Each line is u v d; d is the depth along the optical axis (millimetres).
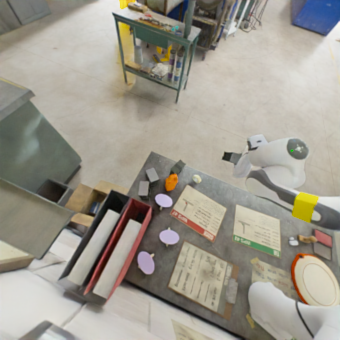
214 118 2261
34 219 553
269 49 3587
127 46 2835
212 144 2026
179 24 1754
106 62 2529
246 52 3362
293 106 2667
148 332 396
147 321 446
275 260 761
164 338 403
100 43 2761
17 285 349
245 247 771
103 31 2964
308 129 2435
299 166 423
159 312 534
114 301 471
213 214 824
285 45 3815
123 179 1637
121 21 1657
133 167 1718
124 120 2013
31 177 1098
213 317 628
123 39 2928
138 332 379
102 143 1807
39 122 992
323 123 2559
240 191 913
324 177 2024
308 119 2554
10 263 373
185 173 919
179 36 1558
